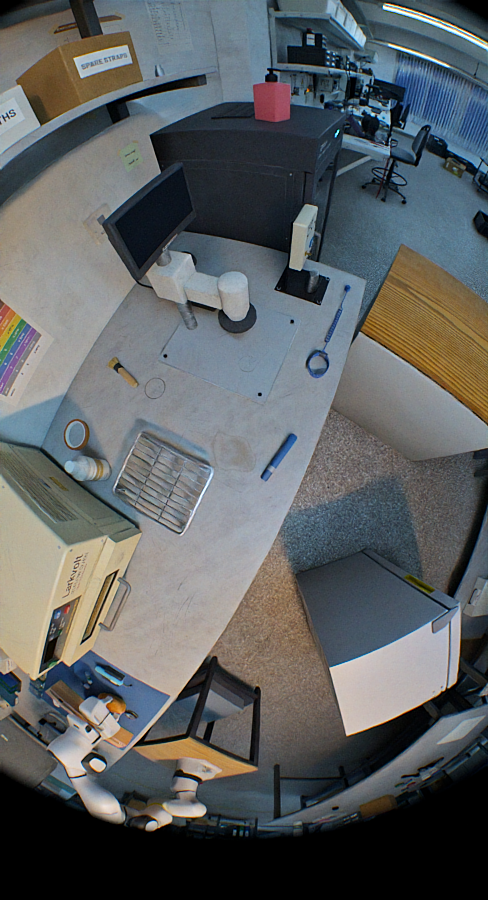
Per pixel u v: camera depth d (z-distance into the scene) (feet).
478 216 6.460
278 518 1.753
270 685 3.064
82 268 1.830
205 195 2.313
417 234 6.481
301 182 1.782
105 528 1.423
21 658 0.666
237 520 1.772
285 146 1.484
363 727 0.865
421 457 4.000
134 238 1.043
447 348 2.445
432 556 3.711
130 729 0.916
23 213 1.061
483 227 6.219
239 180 1.994
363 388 3.538
